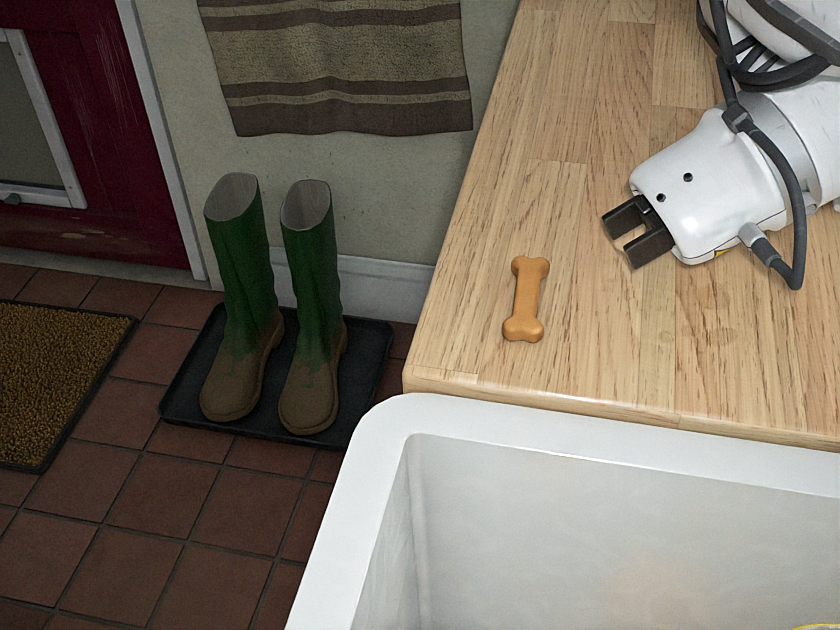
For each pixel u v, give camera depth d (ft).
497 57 4.381
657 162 1.525
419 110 4.319
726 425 1.399
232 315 5.236
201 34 4.671
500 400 1.480
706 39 1.553
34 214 6.171
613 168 1.928
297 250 4.771
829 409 1.402
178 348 5.699
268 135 5.050
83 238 6.234
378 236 5.412
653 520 1.462
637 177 1.540
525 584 1.700
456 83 4.228
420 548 1.683
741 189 1.429
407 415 1.462
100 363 5.558
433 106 4.320
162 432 5.178
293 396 5.111
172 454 5.053
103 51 5.049
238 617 4.291
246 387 5.217
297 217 5.042
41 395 5.380
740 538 1.443
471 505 1.552
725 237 1.452
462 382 1.475
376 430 1.441
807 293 1.607
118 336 5.749
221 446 5.087
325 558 1.267
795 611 1.556
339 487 1.358
